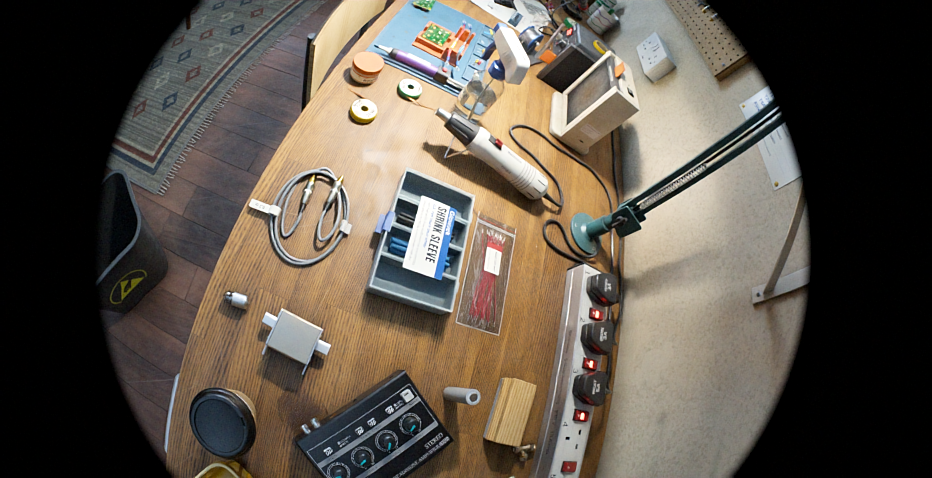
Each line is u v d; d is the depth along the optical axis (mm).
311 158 429
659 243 567
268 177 396
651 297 543
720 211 449
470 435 409
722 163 350
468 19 672
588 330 467
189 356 296
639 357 515
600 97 551
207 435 205
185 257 906
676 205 553
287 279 375
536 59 718
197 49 1072
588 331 466
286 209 396
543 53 698
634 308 571
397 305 423
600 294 490
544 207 579
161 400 728
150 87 927
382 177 466
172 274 870
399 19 580
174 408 266
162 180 911
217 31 1138
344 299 397
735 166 432
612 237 632
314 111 450
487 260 491
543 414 462
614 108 533
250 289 352
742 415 288
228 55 1141
